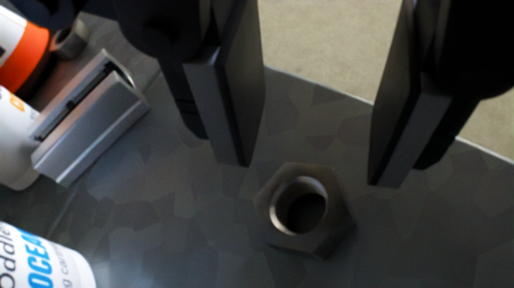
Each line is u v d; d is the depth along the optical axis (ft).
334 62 4.285
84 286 0.507
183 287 0.482
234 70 0.200
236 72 0.205
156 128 0.637
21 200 0.722
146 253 0.530
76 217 0.623
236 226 0.494
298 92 0.553
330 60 4.321
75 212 0.630
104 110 0.614
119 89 0.605
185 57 0.173
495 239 0.356
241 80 0.220
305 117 0.529
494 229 0.361
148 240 0.539
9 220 0.713
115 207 0.595
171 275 0.497
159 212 0.554
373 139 0.273
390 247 0.404
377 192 0.441
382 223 0.421
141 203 0.576
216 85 0.194
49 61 0.901
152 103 0.671
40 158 0.598
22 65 0.881
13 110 0.657
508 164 0.385
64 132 0.597
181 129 0.612
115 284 0.526
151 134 0.636
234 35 0.190
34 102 0.883
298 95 0.551
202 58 0.183
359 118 0.495
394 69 0.216
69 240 0.606
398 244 0.402
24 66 0.886
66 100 0.649
